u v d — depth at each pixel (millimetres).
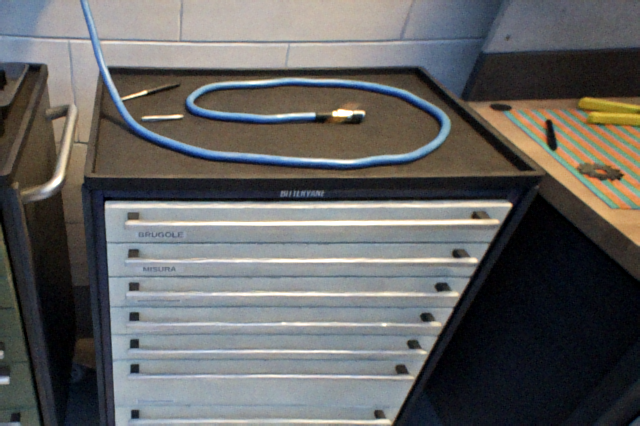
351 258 868
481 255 908
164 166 849
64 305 1378
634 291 902
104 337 1041
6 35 1192
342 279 934
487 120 1154
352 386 1134
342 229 820
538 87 1213
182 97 1062
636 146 1061
